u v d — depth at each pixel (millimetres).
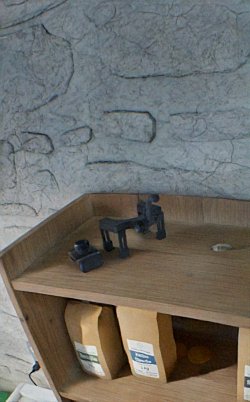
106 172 834
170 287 635
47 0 549
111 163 816
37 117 782
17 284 701
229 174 750
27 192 959
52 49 635
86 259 679
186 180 792
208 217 815
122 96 694
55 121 780
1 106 779
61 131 797
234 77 601
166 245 752
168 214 843
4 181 945
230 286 626
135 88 672
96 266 701
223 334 1048
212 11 508
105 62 635
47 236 774
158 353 858
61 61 654
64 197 935
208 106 661
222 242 747
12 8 570
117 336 926
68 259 744
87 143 801
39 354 844
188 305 594
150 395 913
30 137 818
